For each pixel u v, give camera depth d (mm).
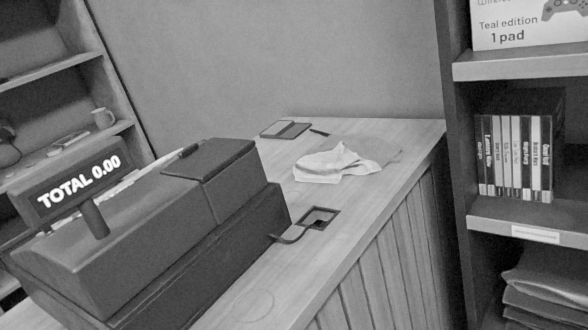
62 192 576
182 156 827
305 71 1378
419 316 1089
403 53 1143
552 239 773
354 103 1323
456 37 729
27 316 865
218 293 751
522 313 951
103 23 1962
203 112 1835
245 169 801
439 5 691
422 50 1107
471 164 858
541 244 1049
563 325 903
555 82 949
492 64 689
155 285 662
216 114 1786
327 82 1346
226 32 1508
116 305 625
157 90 1969
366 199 904
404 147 1064
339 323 788
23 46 2063
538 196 836
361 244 800
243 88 1601
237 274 783
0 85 1742
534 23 681
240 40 1486
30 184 548
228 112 1730
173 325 682
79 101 2283
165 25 1696
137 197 728
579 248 1003
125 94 2117
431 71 1120
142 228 645
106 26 1959
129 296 640
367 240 817
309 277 738
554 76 945
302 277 743
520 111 793
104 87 2173
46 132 2173
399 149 1034
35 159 1994
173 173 777
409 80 1171
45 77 2147
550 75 948
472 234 907
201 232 734
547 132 767
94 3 1924
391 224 918
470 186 866
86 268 585
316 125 1355
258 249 820
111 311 620
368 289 864
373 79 1239
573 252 1000
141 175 883
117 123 2186
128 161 645
